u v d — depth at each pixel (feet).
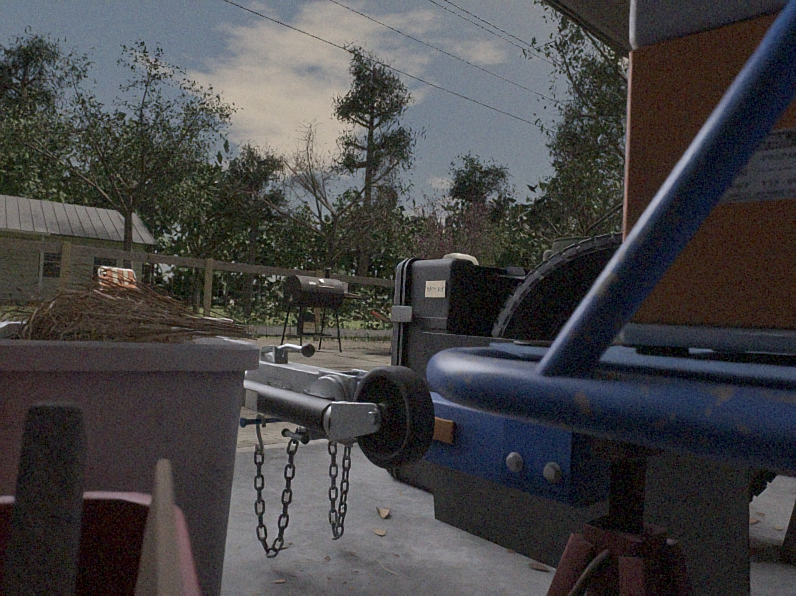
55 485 1.220
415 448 2.653
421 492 5.743
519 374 1.426
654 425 1.151
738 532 3.113
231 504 5.070
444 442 2.931
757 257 1.596
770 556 4.458
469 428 2.811
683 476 3.316
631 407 1.188
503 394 1.438
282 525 3.825
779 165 1.570
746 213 1.620
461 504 4.731
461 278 5.615
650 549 2.201
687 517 3.321
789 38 1.020
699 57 1.725
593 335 1.295
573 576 2.270
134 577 1.457
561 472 2.395
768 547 4.650
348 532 4.575
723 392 1.087
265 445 7.375
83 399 2.243
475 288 5.730
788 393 1.027
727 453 1.059
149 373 2.365
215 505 2.540
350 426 2.929
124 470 2.332
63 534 1.185
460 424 2.857
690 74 1.740
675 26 1.773
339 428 2.998
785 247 1.552
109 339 2.558
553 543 4.069
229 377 2.545
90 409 2.257
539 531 4.152
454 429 2.885
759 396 1.041
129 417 2.333
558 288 4.988
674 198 1.164
